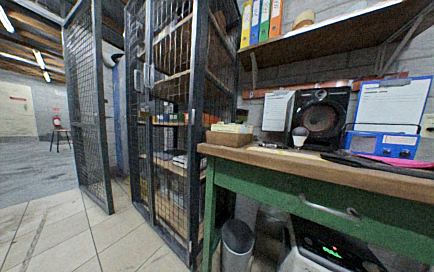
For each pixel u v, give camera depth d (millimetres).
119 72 1181
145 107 632
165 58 857
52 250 592
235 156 336
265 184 330
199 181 544
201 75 447
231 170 392
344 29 417
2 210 801
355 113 499
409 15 338
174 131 1316
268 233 836
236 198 884
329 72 576
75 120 1047
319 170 227
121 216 890
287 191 298
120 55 1099
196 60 413
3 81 2703
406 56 432
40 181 1240
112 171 1488
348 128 554
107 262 574
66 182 1280
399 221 191
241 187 376
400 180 167
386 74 456
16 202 895
